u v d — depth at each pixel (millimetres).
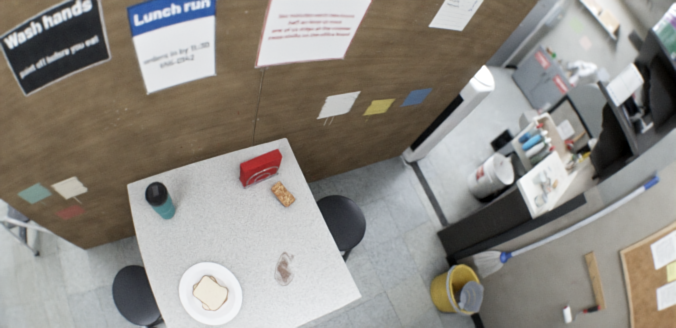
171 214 877
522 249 1310
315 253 1010
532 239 1294
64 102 451
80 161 663
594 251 901
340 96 1122
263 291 893
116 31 412
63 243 1166
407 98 1382
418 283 1858
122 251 1347
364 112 1337
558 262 1129
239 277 889
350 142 1597
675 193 422
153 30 476
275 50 744
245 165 941
